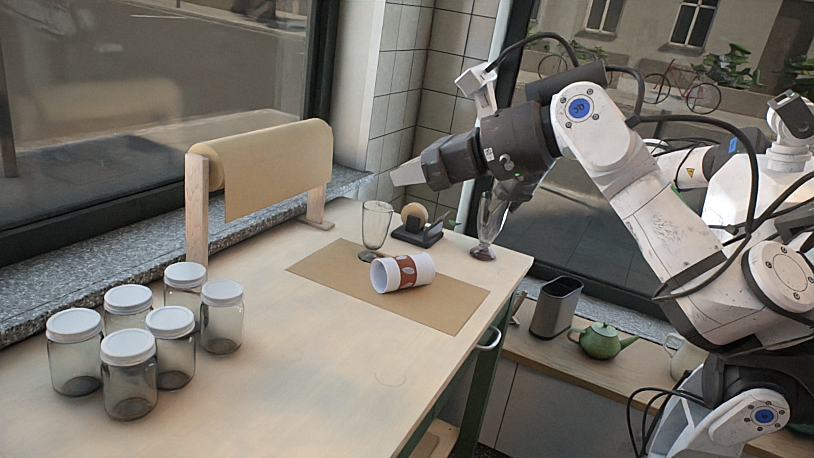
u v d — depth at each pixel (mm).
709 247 581
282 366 1046
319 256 1479
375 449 893
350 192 1981
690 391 1188
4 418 840
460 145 697
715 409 1042
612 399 1813
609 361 1958
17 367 942
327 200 1790
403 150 2287
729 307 566
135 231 1342
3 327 950
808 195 831
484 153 687
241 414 920
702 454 1074
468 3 2084
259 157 1254
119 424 862
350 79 1945
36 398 886
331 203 1841
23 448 797
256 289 1282
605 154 607
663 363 1998
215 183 1180
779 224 792
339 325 1199
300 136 1391
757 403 995
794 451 1663
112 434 843
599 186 632
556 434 1958
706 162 1203
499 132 677
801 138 856
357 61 1913
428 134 2313
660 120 590
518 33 2201
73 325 859
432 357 1143
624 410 1819
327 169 1525
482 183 2455
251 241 1501
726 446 1049
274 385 995
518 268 1596
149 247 1280
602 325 1960
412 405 1001
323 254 1493
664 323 2269
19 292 1048
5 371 929
